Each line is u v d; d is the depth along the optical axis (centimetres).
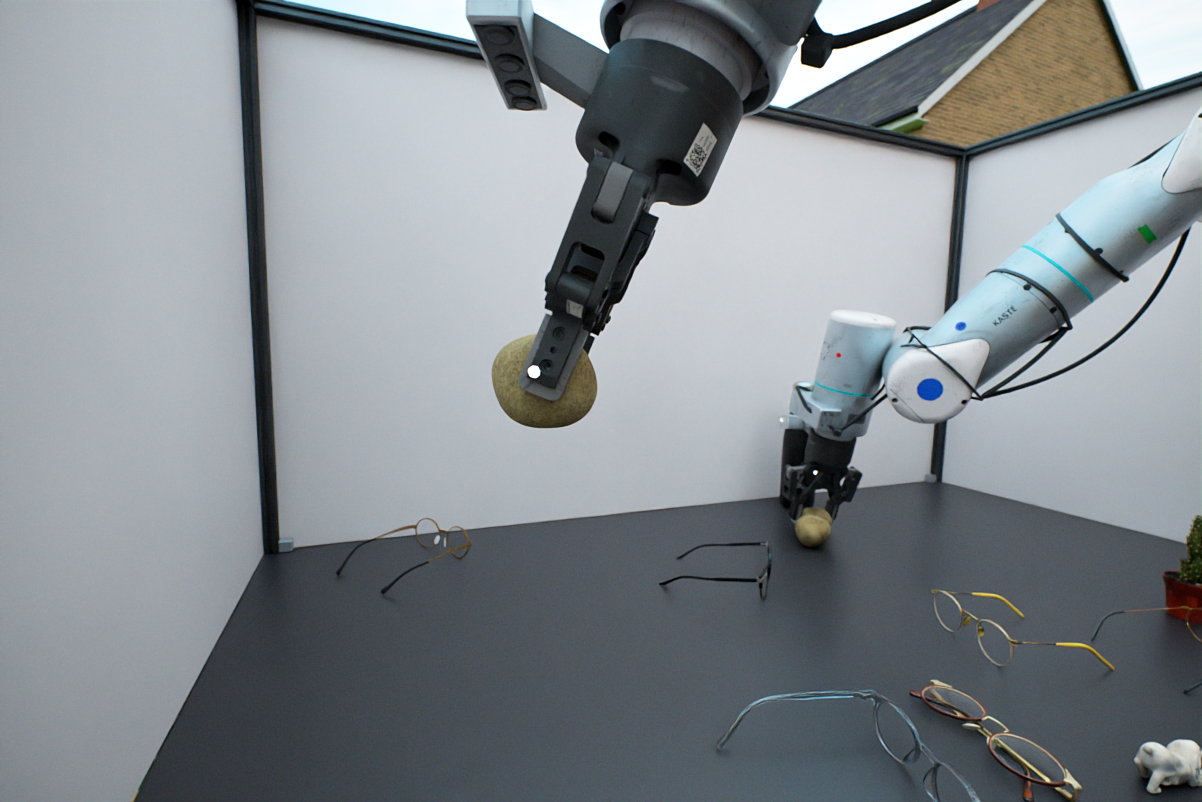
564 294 23.5
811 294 120.7
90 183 36.0
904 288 130.7
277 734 46.4
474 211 92.8
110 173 38.7
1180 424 97.4
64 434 32.3
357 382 89.0
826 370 88.1
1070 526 105.8
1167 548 94.5
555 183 97.3
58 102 32.4
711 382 113.7
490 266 94.7
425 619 66.2
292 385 85.6
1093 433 109.6
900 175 126.4
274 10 77.8
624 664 57.7
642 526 101.7
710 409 114.3
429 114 88.6
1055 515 112.7
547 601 71.5
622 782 42.1
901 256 129.2
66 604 32.0
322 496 88.9
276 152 81.5
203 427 57.9
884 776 43.0
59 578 31.4
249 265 80.1
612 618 67.4
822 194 118.9
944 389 70.5
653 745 46.1
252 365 81.0
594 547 90.8
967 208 132.1
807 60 24.8
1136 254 61.2
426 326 91.9
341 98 83.8
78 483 33.7
